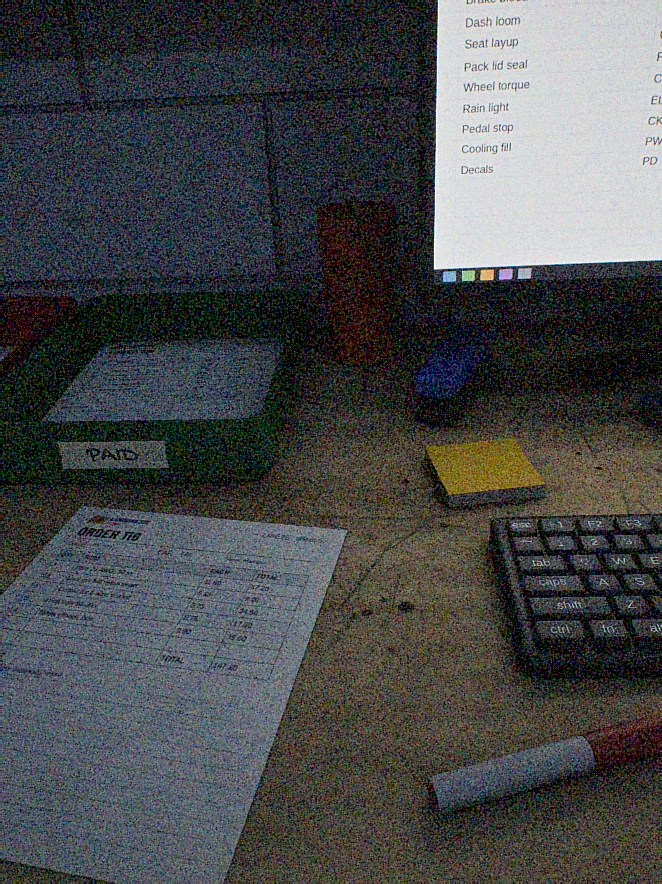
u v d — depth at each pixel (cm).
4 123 87.5
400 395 76.9
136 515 60.1
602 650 43.4
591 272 64.1
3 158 89.4
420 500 60.1
